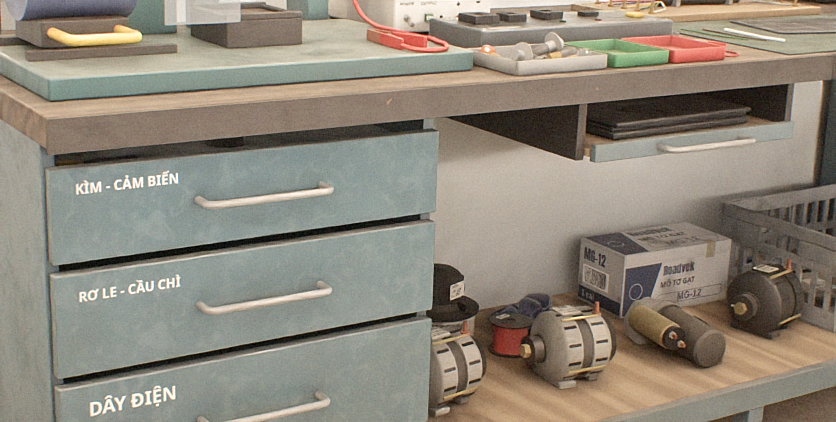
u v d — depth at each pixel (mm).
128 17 1954
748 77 2148
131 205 1659
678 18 2578
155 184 1670
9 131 1701
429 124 1904
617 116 2139
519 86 1896
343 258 1853
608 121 2103
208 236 1729
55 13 1756
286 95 1711
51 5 1737
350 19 2349
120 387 1713
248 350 1819
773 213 3075
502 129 2196
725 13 2644
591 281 2868
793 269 3151
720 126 2243
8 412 1874
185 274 1724
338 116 1744
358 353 1908
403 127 1944
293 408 1825
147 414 1745
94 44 1690
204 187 1708
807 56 2217
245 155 1729
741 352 2638
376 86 1796
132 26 1961
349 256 1858
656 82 2040
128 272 1680
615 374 2505
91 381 1699
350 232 1857
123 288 1681
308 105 1715
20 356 1785
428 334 1970
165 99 1658
